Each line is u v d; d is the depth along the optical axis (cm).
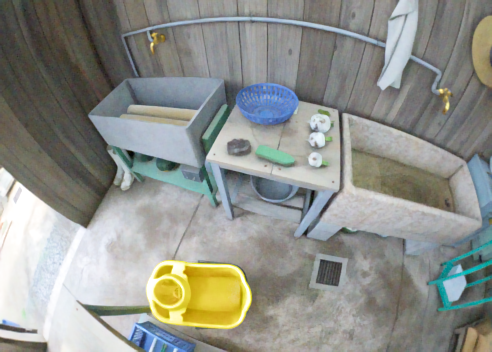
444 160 79.2
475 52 25.0
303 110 97.5
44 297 94.4
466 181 65.3
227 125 93.5
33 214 150.5
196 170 105.2
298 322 96.8
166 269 91.8
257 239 133.8
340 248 123.2
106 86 134.2
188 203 153.9
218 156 82.6
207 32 84.9
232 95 117.3
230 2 67.9
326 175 73.6
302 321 96.8
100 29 90.6
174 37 91.9
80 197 133.5
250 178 129.3
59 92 91.4
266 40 81.0
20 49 45.2
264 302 107.6
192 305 106.8
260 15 70.5
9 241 123.4
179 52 99.9
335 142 83.3
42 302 90.3
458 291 56.6
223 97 108.3
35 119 78.0
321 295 105.7
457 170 76.7
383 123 91.7
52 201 103.9
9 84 48.1
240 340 92.7
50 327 76.4
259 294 111.1
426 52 47.6
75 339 34.0
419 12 35.0
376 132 92.9
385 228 81.0
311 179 73.1
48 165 97.1
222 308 105.4
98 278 115.9
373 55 65.1
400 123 85.7
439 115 66.5
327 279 111.5
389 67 60.2
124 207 154.3
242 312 72.4
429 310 73.5
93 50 105.6
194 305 106.8
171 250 131.8
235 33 82.0
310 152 80.8
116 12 78.5
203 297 110.1
